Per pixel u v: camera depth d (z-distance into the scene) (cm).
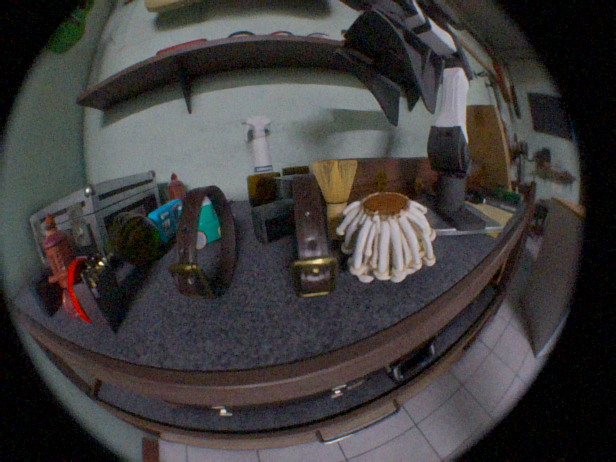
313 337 12.3
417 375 25.3
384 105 19.4
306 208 14.0
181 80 38.0
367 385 27.6
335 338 11.9
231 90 51.0
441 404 30.0
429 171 42.6
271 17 44.4
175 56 30.8
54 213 16.8
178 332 12.6
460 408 21.0
